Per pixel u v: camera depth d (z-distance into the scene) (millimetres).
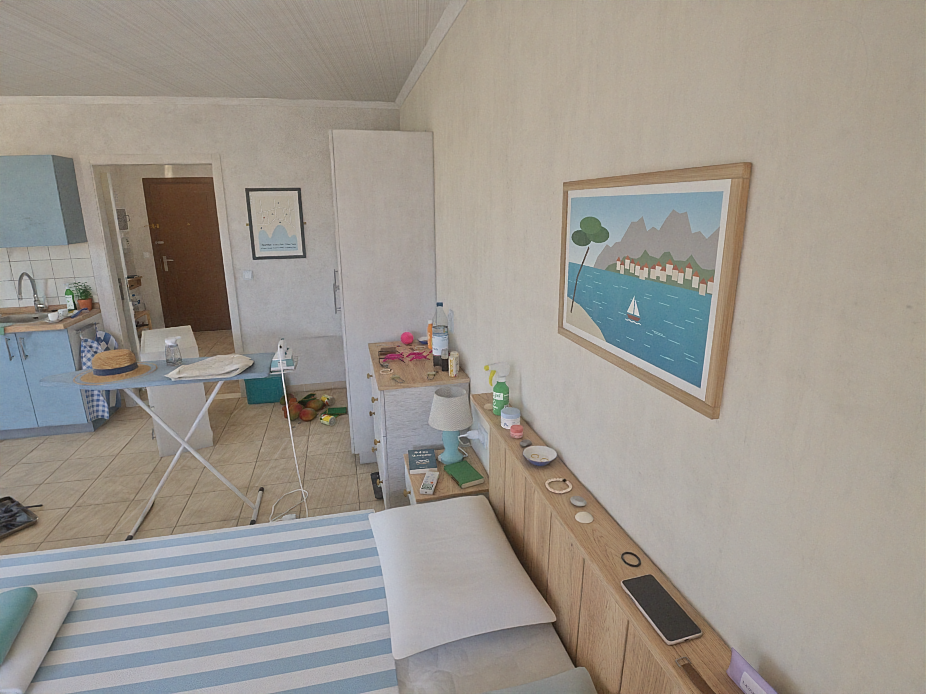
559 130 1281
